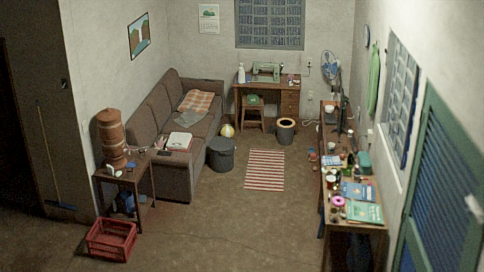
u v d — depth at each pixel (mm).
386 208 2759
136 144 4050
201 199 3975
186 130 4622
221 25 5448
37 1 3072
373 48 3373
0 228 3566
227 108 5756
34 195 4066
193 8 5493
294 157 4595
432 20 2043
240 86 5065
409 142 2571
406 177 2341
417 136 2179
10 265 3138
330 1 4970
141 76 4703
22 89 3366
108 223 3632
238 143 4985
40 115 3357
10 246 3347
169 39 5714
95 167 3556
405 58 2690
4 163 4222
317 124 5290
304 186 4058
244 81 5122
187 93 5510
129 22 4351
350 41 5028
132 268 3117
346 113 4413
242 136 5142
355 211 2738
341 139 3906
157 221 3677
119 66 4103
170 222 3658
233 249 3283
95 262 3183
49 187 3622
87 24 3452
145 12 4818
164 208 3860
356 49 4707
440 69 1894
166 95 5004
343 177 3182
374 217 2655
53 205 3633
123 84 4199
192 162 3890
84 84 3396
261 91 5543
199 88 5563
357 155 3610
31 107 3393
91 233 3525
